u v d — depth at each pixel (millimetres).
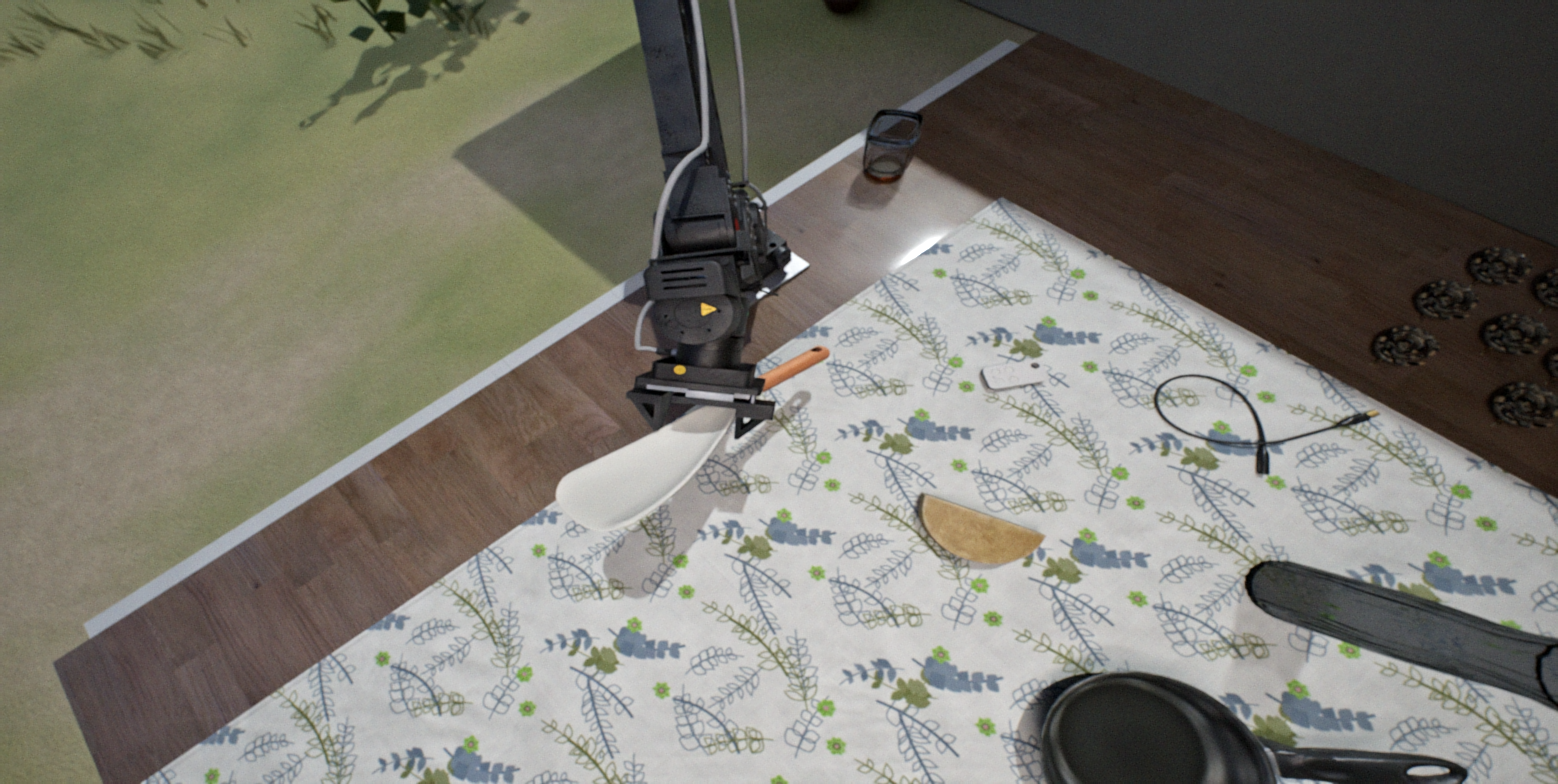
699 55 324
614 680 519
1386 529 496
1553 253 574
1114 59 1758
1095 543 518
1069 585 507
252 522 625
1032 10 1806
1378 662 460
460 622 555
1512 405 512
